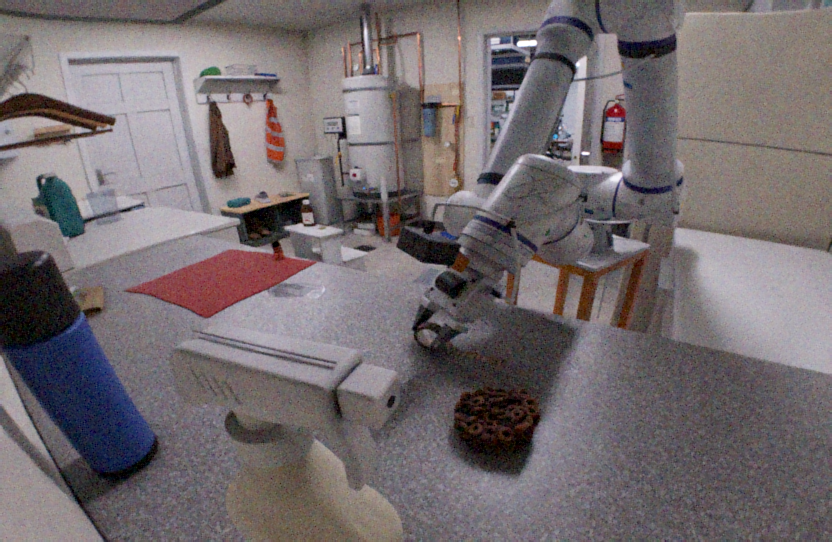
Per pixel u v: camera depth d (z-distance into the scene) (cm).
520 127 65.6
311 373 11.3
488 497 31.7
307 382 10.9
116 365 51.6
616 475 32.6
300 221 426.3
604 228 115.0
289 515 15.1
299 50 380.5
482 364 50.7
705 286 81.2
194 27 283.8
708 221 123.9
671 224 98.4
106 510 29.1
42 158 224.1
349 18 338.3
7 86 81.9
